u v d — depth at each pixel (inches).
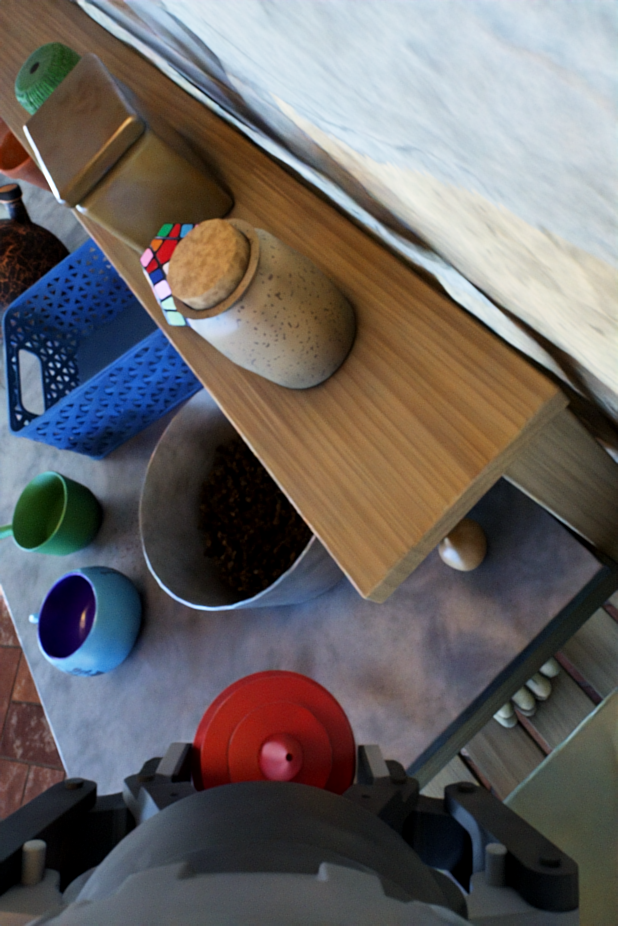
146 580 33.45
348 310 20.19
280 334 18.35
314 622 28.19
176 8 18.96
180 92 29.43
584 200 7.38
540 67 5.82
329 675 27.10
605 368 14.18
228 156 26.29
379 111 10.87
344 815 5.45
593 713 19.63
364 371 19.78
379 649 26.43
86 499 35.56
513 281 14.00
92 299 40.04
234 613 30.28
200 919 2.73
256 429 21.07
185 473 31.07
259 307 17.72
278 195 24.14
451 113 8.16
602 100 5.56
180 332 24.30
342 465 19.09
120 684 32.12
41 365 39.19
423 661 25.44
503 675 24.21
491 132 7.62
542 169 7.49
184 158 23.36
